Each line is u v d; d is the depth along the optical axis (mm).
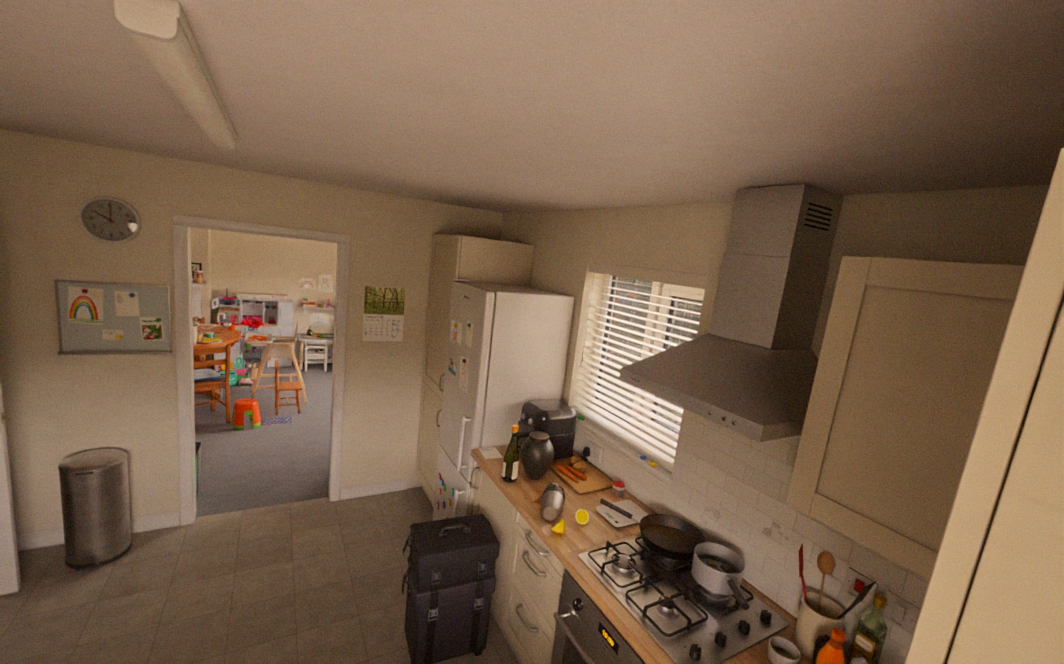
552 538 1911
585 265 2750
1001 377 275
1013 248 1155
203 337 4931
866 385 1153
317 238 3108
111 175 2546
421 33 699
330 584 2707
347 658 2248
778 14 540
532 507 2128
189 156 2506
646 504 2270
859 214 1461
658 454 2261
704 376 1484
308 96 1103
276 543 3001
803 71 675
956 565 292
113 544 2671
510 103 977
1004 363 274
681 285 2119
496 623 2567
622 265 2482
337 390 3385
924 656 305
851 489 1180
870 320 1147
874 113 799
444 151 1561
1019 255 1146
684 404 1454
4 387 2513
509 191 2382
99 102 1438
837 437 1211
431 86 930
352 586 2712
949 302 1013
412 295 3528
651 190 1844
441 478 3128
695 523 2006
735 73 708
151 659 2127
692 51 655
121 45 906
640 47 661
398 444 3730
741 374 1420
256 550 2915
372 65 854
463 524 2318
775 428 1253
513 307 2619
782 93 762
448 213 3532
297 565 2828
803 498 1279
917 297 1063
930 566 1031
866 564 1427
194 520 3131
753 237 1524
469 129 1232
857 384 1171
